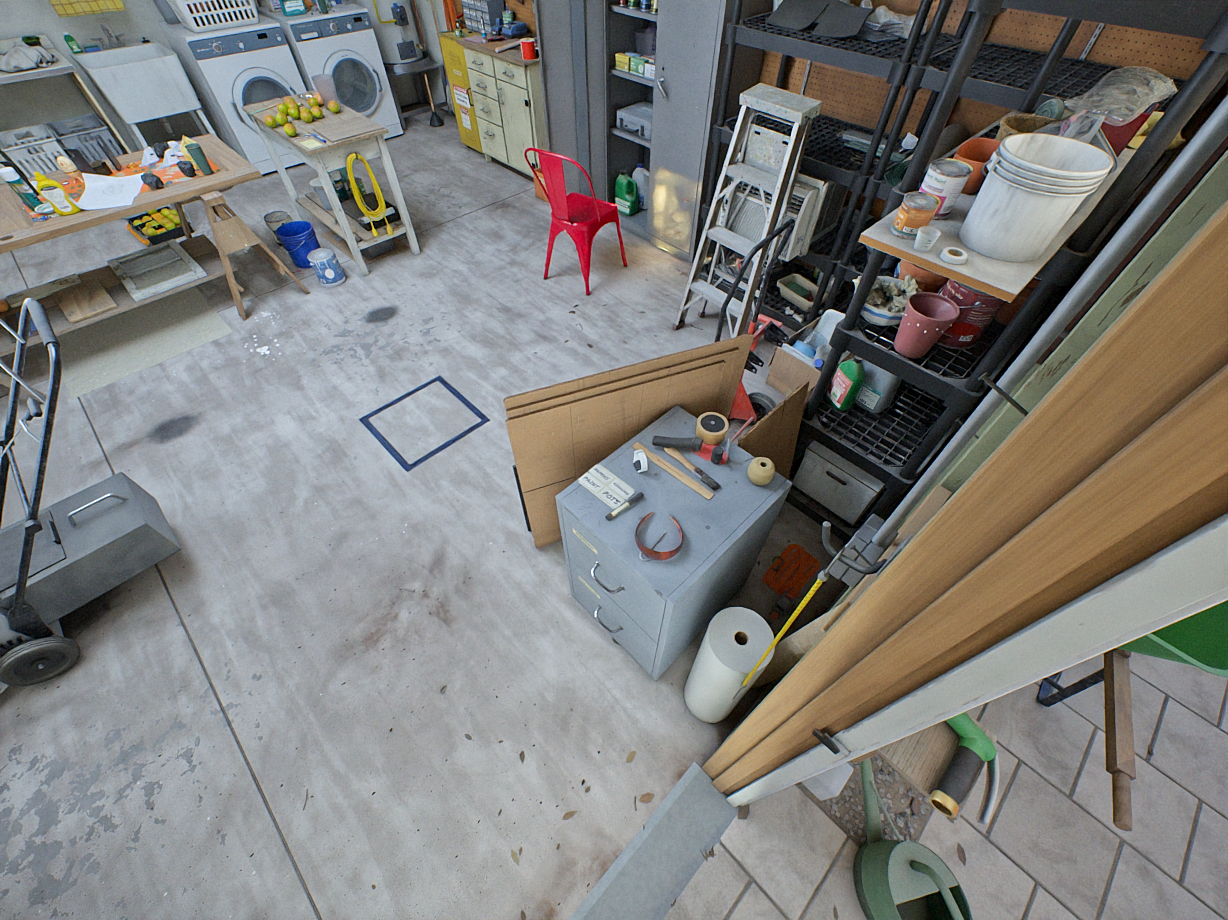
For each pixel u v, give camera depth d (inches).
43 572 68.41
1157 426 11.55
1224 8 32.47
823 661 28.73
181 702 70.74
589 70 126.19
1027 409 31.89
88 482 94.21
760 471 58.15
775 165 94.26
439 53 199.18
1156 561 13.06
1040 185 37.31
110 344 119.09
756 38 93.08
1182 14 33.71
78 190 105.86
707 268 135.59
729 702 60.36
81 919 56.71
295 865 59.88
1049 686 72.43
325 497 92.39
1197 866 60.10
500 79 153.95
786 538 87.56
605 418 64.96
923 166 49.36
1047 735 68.72
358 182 142.48
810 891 58.49
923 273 64.20
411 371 113.79
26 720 69.22
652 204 140.97
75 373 112.77
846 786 65.05
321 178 117.88
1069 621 15.77
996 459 15.07
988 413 25.06
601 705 70.78
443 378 112.41
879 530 34.88
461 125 185.08
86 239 149.01
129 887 58.43
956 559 18.14
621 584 59.38
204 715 69.73
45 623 69.85
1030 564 15.69
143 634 76.64
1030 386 31.04
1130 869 59.90
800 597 80.86
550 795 64.18
